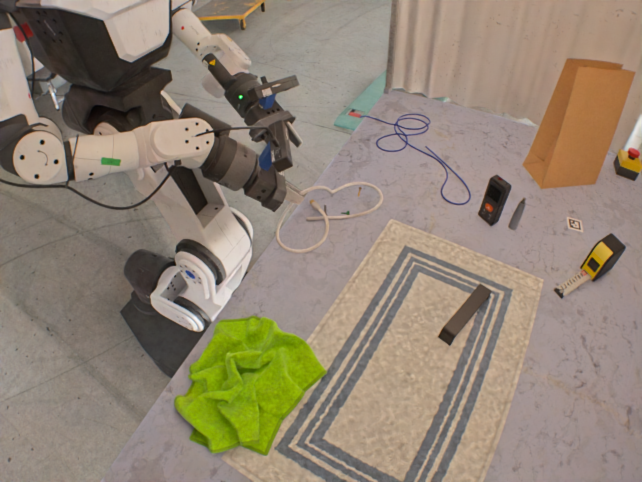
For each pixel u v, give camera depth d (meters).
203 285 0.907
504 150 1.035
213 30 4.024
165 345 1.245
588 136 0.823
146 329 1.287
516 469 0.487
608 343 0.614
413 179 0.948
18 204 2.062
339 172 0.973
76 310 1.538
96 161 0.560
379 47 3.447
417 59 1.183
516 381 0.583
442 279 0.734
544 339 0.635
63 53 0.541
